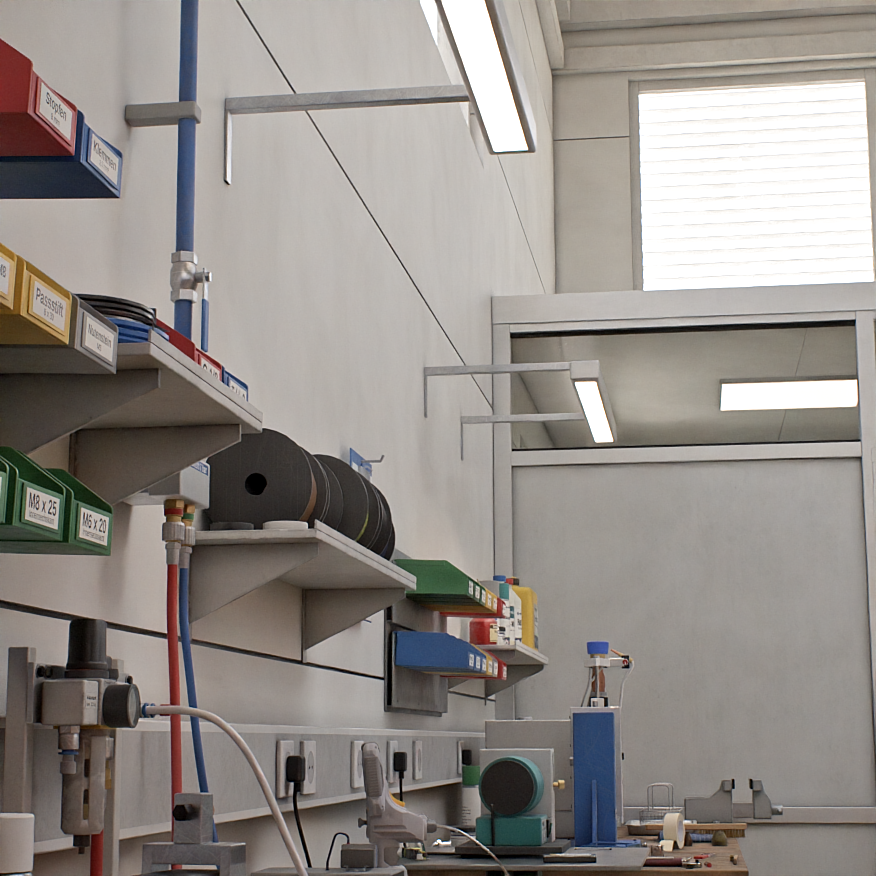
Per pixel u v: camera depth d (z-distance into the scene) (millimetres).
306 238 3227
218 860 1238
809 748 5848
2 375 1682
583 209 9353
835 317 6061
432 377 4757
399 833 2656
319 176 3358
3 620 1765
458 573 3931
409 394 4358
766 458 6015
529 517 6112
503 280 6672
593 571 6049
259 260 2867
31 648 1607
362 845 2527
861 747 5825
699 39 9418
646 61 9367
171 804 1999
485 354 6011
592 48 9422
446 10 2190
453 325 5213
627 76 9442
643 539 6042
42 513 1372
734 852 4278
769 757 5862
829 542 5951
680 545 6021
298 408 3120
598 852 3485
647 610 6000
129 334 1656
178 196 2174
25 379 1678
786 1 9268
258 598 2795
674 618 5983
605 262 9288
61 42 1978
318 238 3332
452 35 2273
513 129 2616
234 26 2750
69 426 1664
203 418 1920
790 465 6013
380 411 3944
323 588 3103
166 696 2297
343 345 3543
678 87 9439
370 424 3816
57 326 1418
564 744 4694
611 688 5974
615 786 4368
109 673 1695
